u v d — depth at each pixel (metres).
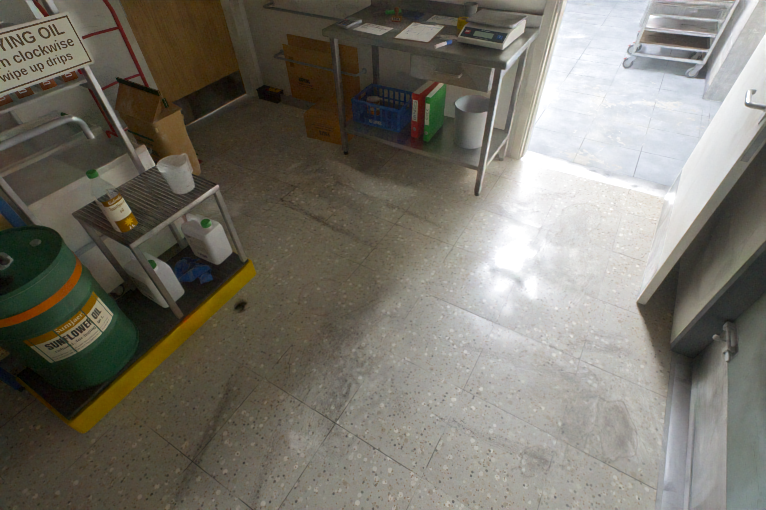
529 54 2.565
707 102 3.595
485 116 2.571
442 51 2.218
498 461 1.589
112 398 1.759
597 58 4.363
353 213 2.669
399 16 2.569
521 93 2.742
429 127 2.752
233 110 3.748
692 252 2.157
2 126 2.408
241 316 2.108
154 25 3.030
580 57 4.397
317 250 2.435
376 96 3.045
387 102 3.268
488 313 2.080
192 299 2.029
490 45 2.194
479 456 1.603
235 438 1.677
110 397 1.748
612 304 2.100
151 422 1.734
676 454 1.590
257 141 3.348
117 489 1.560
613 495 1.501
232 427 1.709
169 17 3.102
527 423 1.688
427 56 2.289
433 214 2.641
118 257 2.071
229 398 1.798
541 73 2.609
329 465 1.594
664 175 2.867
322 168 3.048
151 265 1.845
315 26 3.251
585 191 2.766
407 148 2.804
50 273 1.396
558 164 2.994
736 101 1.914
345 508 1.491
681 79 3.936
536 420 1.696
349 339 1.993
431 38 2.351
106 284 2.068
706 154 2.027
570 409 1.725
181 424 1.724
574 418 1.698
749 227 1.609
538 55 2.532
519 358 1.897
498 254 2.372
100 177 1.859
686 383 1.790
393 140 2.854
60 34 1.492
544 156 3.073
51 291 1.411
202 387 1.838
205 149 3.279
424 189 2.833
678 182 2.427
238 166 3.095
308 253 2.419
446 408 1.740
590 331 1.990
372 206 2.715
